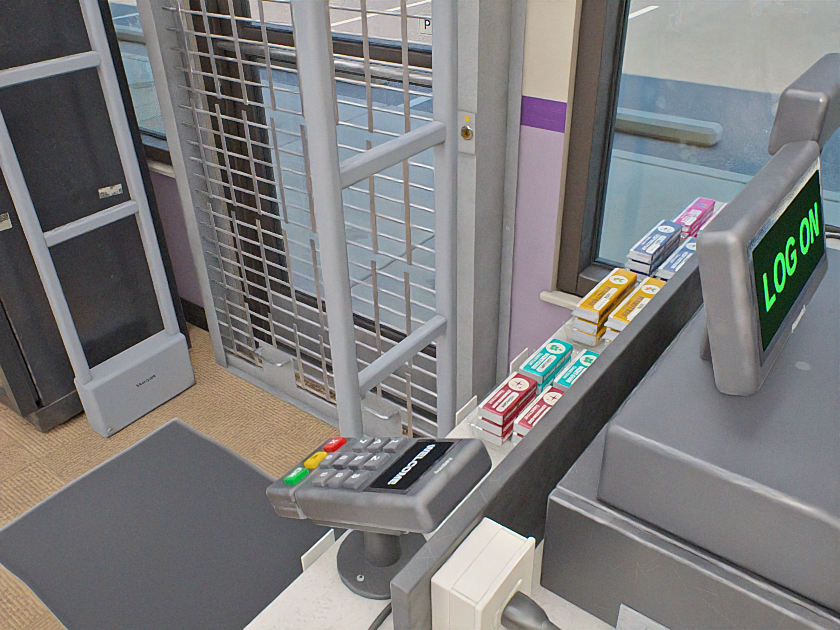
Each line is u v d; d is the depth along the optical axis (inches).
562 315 63.37
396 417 78.15
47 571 68.71
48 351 81.36
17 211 69.90
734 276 17.20
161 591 66.46
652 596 20.68
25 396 80.86
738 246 16.91
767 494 17.55
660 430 19.41
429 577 18.33
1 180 71.59
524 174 59.19
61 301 75.44
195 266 88.88
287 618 23.02
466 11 50.47
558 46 52.47
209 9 75.86
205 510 74.66
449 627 18.90
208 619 63.86
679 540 19.96
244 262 91.97
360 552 24.74
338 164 41.19
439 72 47.28
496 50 53.20
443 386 61.38
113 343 87.93
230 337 92.94
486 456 21.16
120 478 78.92
